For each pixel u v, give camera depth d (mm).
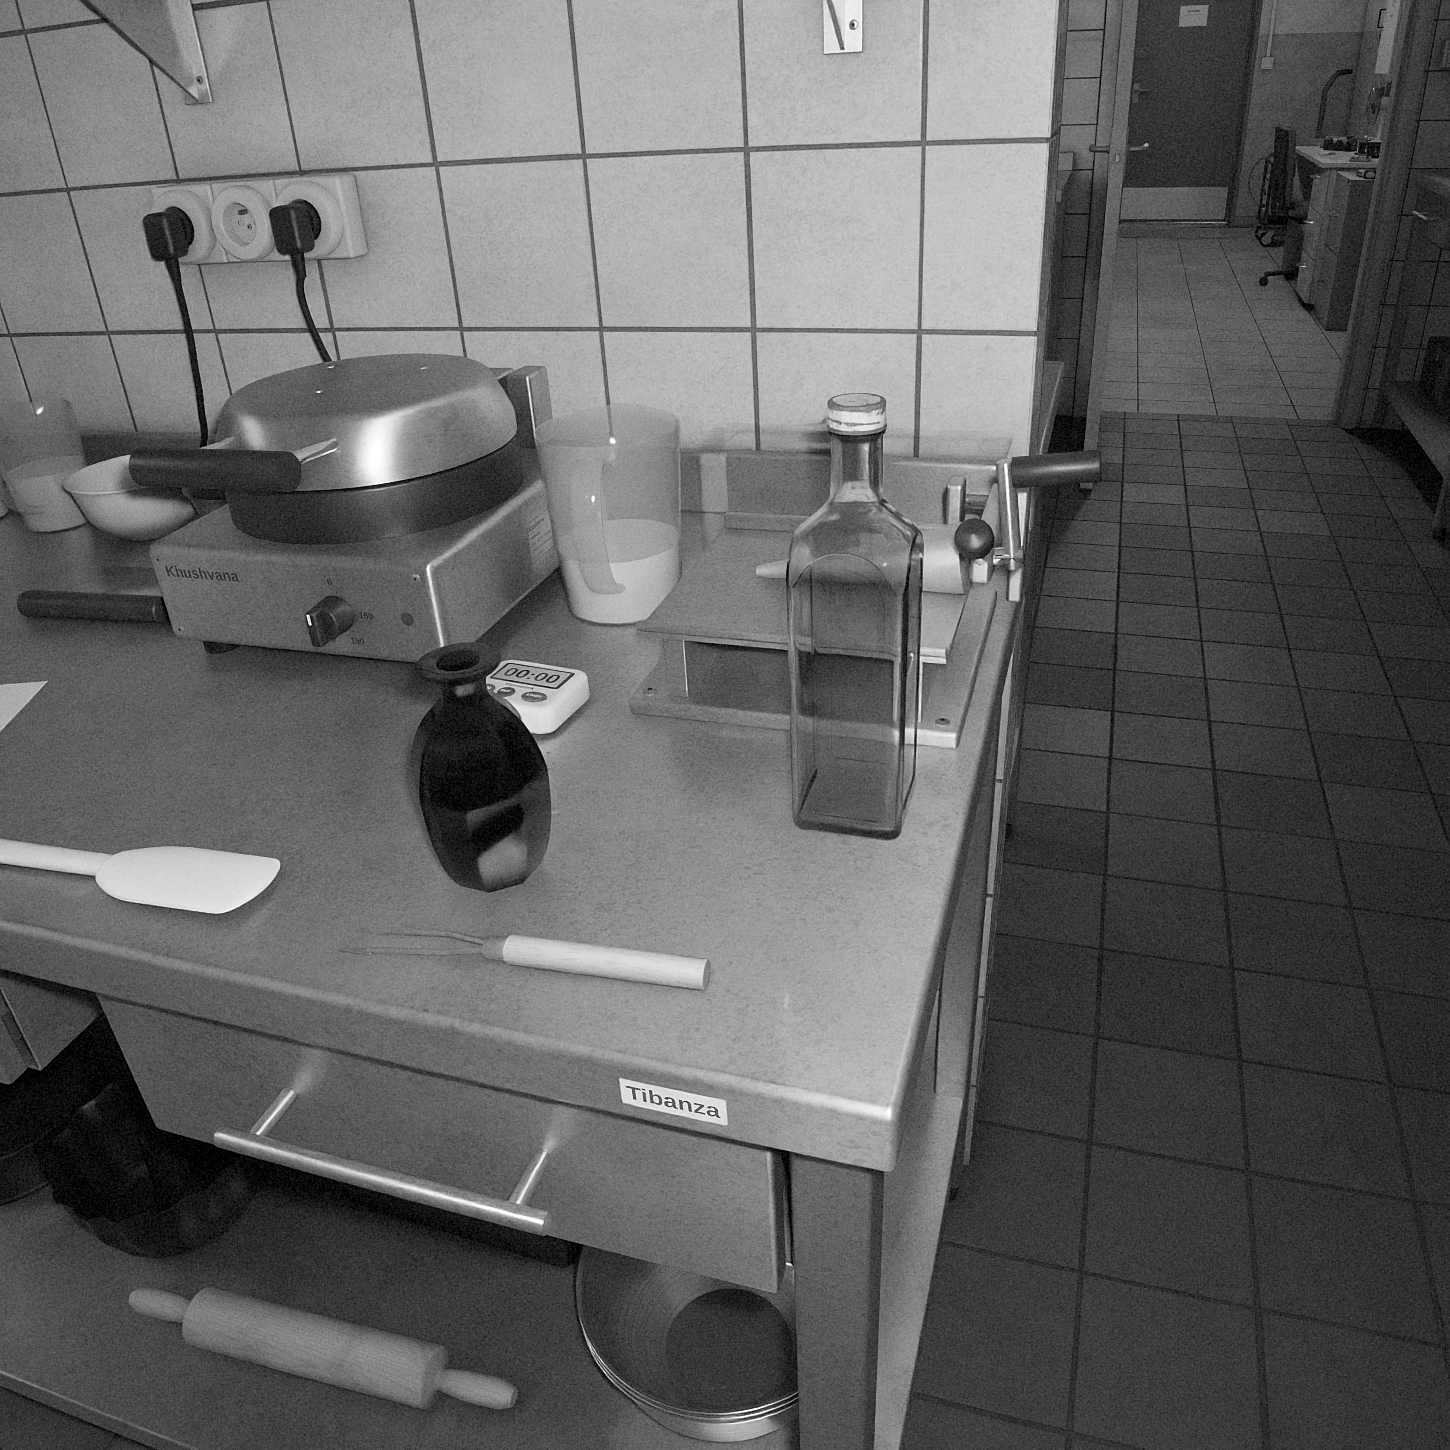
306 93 1044
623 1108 520
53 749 776
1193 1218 1396
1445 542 3213
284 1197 1259
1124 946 1834
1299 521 3405
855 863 618
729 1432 935
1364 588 2968
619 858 633
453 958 568
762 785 690
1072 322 4330
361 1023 550
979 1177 1470
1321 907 1886
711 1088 495
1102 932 1869
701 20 916
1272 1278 1318
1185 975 1768
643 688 780
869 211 951
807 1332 609
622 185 1001
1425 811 2101
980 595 883
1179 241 8538
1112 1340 1267
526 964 552
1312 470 3806
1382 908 1874
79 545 1145
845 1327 597
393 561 788
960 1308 1313
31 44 1101
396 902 610
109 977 601
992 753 1095
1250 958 1791
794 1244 575
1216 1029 1666
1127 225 9425
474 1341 1101
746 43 914
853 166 937
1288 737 2353
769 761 713
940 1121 1306
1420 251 3772
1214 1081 1582
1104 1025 1688
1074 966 1801
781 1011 524
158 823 689
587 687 783
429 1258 1184
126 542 1143
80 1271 1184
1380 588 2964
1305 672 2590
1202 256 7868
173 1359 1094
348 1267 1178
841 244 971
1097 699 2534
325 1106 643
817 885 603
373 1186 587
